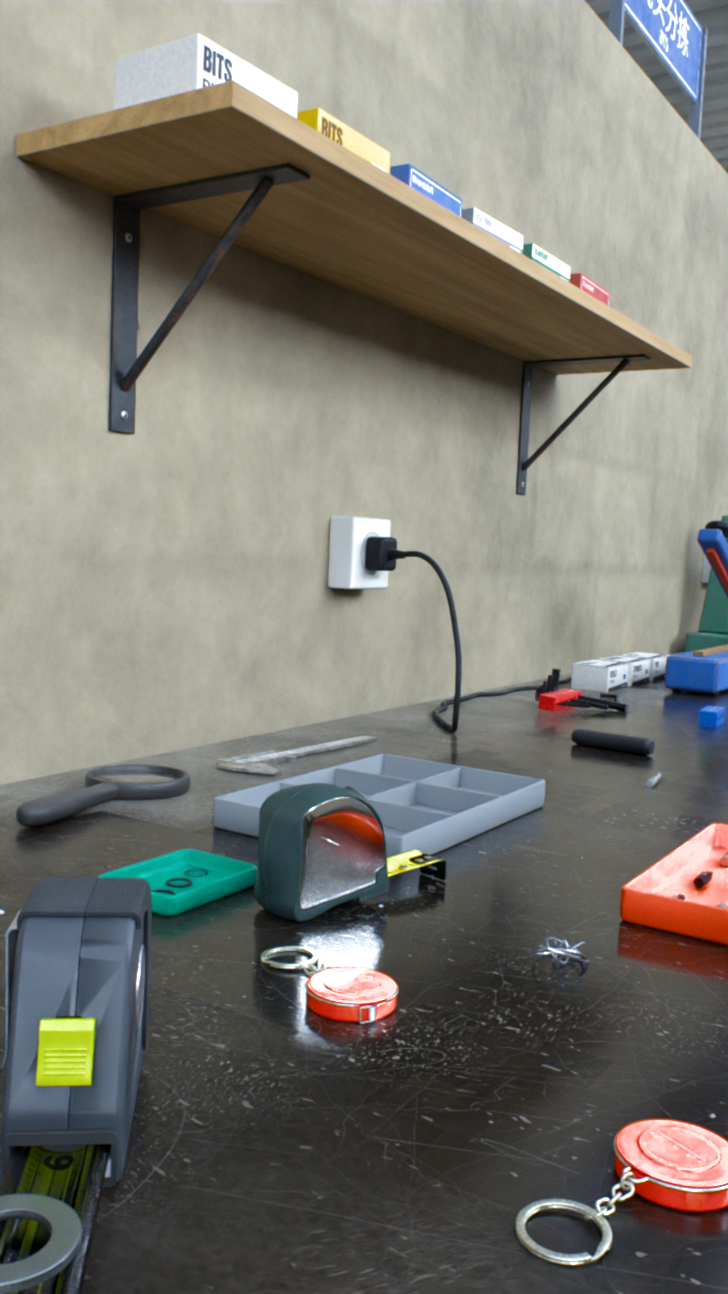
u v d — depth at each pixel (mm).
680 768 1088
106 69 928
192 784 921
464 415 1523
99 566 970
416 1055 445
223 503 1105
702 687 1683
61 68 888
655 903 608
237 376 1106
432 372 1438
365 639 1354
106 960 357
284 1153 370
